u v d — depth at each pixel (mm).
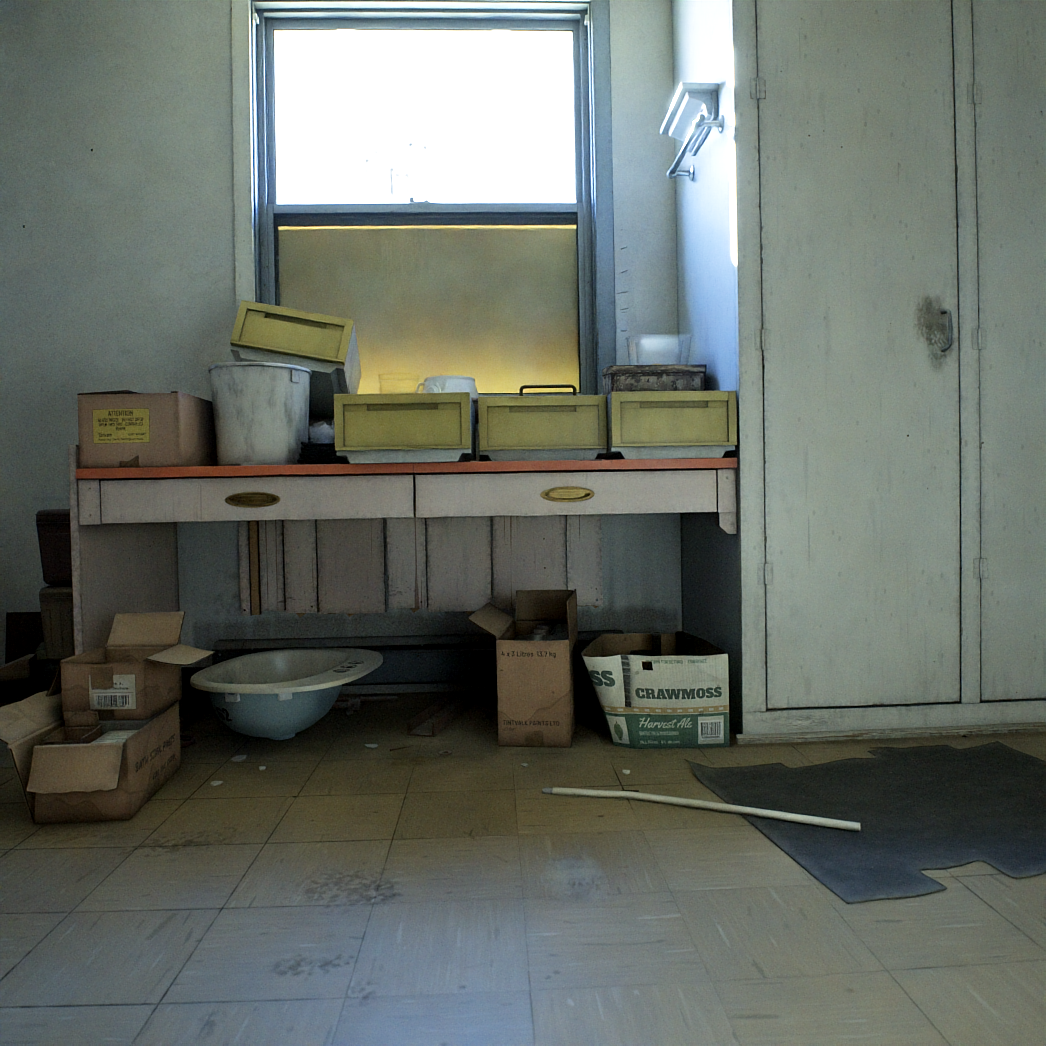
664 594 2540
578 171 2560
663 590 2540
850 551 1932
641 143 2502
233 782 1705
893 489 1933
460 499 1910
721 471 1938
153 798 1614
